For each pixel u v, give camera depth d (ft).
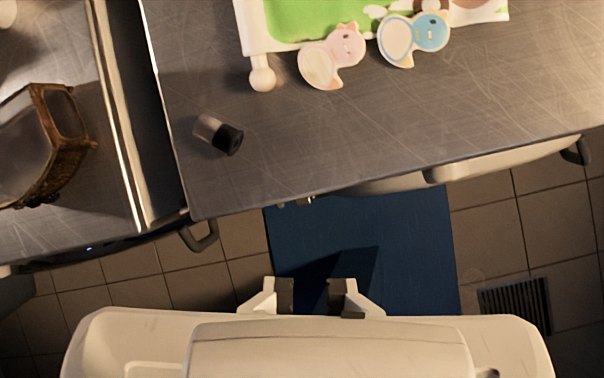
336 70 1.829
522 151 2.422
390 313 5.157
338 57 1.814
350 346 0.392
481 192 4.931
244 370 0.381
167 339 0.750
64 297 5.780
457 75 1.800
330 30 1.818
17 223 2.147
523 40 1.748
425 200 4.979
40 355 5.954
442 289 5.050
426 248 5.029
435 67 1.808
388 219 5.054
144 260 5.550
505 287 4.995
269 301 0.910
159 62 1.960
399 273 5.098
